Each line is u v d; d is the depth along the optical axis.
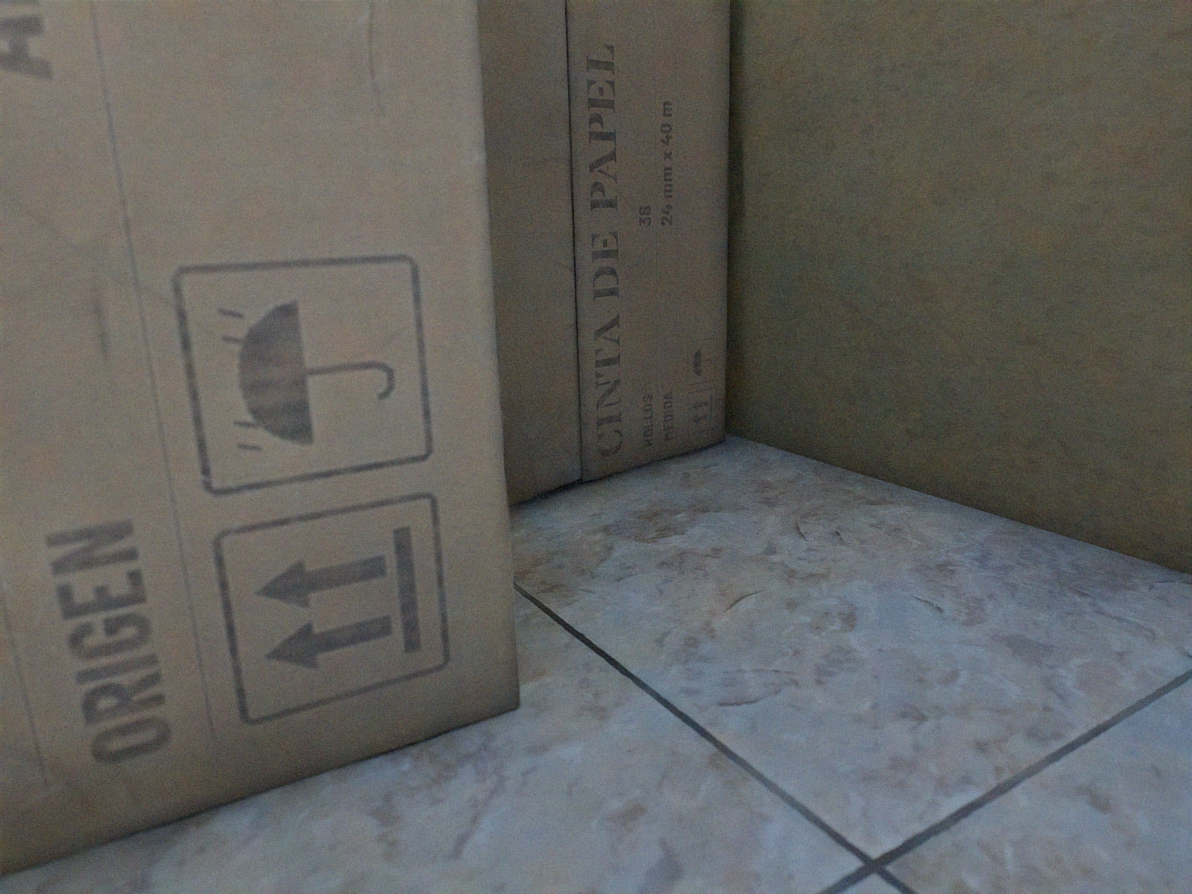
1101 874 0.243
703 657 0.369
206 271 0.244
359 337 0.270
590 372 0.595
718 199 0.651
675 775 0.292
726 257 0.670
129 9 0.222
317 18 0.244
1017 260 0.487
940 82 0.510
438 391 0.287
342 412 0.273
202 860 0.259
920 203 0.536
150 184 0.233
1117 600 0.409
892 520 0.522
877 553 0.474
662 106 0.595
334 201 0.258
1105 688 0.336
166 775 0.270
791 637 0.384
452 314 0.284
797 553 0.477
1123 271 0.439
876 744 0.305
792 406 0.664
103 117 0.224
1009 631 0.383
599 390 0.604
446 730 0.318
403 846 0.262
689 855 0.255
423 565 0.299
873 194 0.566
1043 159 0.465
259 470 0.264
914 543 0.486
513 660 0.326
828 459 0.640
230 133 0.240
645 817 0.272
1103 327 0.452
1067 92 0.448
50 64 0.216
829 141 0.590
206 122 0.236
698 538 0.503
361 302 0.268
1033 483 0.501
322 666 0.288
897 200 0.550
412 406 0.284
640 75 0.577
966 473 0.539
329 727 0.294
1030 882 0.241
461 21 0.265
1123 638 0.373
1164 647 0.365
